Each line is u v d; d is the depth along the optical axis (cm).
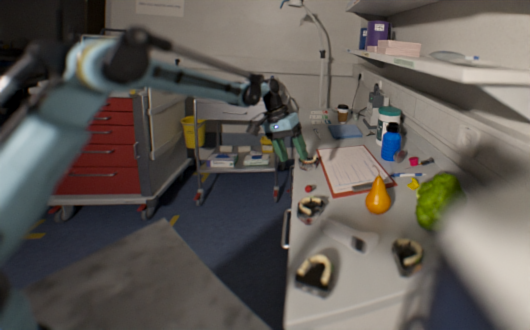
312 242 43.1
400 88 110.5
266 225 137.3
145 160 116.0
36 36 256.7
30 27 252.8
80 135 18.6
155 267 32.2
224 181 176.2
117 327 23.0
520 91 42.3
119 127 110.9
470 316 5.4
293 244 41.9
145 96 118.7
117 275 29.3
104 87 20.4
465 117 64.0
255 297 90.9
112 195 113.7
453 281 6.2
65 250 90.3
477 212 7.2
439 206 46.0
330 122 121.2
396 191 64.6
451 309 6.1
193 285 30.8
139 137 114.1
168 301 27.6
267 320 82.1
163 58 165.2
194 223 127.2
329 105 223.6
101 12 331.2
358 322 32.7
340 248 42.4
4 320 12.7
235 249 114.9
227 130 193.6
